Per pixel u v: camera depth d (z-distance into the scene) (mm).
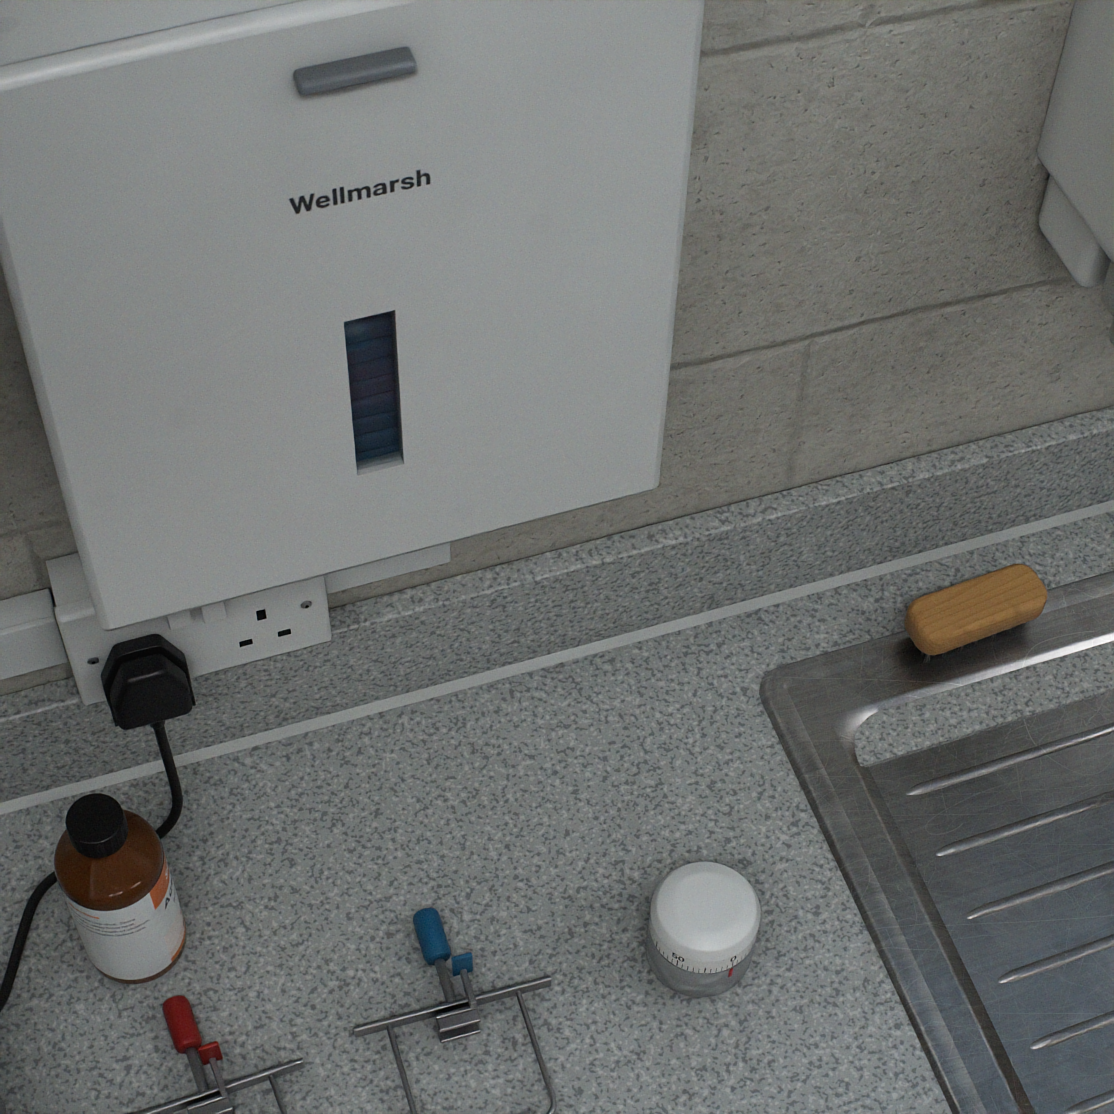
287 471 881
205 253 763
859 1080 1118
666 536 1226
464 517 952
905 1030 1136
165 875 1083
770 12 932
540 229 815
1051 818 1223
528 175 789
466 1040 1126
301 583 1089
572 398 909
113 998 1132
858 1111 1107
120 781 1216
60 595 1053
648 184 815
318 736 1240
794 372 1161
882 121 1017
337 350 831
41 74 671
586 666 1277
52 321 763
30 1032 1118
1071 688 1278
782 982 1152
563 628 1257
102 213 729
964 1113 1103
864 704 1263
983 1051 1127
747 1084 1115
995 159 1070
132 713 1084
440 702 1258
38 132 689
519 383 888
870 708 1262
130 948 1097
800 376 1166
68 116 688
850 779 1231
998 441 1279
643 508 1218
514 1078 1113
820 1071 1120
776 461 1226
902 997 1146
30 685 1149
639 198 820
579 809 1216
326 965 1150
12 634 1066
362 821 1206
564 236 823
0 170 696
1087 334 1230
